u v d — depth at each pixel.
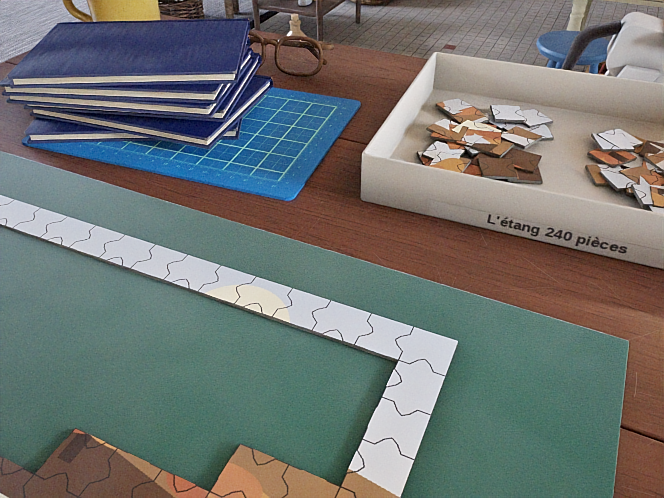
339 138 0.527
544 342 0.335
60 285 0.376
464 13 2.929
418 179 0.417
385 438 0.285
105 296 0.368
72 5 0.690
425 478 0.272
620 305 0.361
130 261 0.389
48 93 0.492
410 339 0.334
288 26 2.812
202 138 0.480
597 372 0.318
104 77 0.480
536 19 2.849
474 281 0.379
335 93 0.597
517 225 0.407
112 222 0.427
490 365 0.322
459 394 0.308
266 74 0.635
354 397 0.307
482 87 0.572
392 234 0.417
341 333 0.338
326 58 0.668
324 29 2.775
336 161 0.495
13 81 0.481
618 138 0.495
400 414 0.296
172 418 0.298
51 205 0.445
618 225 0.378
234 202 0.450
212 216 0.431
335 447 0.285
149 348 0.334
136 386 0.314
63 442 0.285
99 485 0.268
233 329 0.345
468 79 0.573
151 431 0.293
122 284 0.376
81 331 0.345
